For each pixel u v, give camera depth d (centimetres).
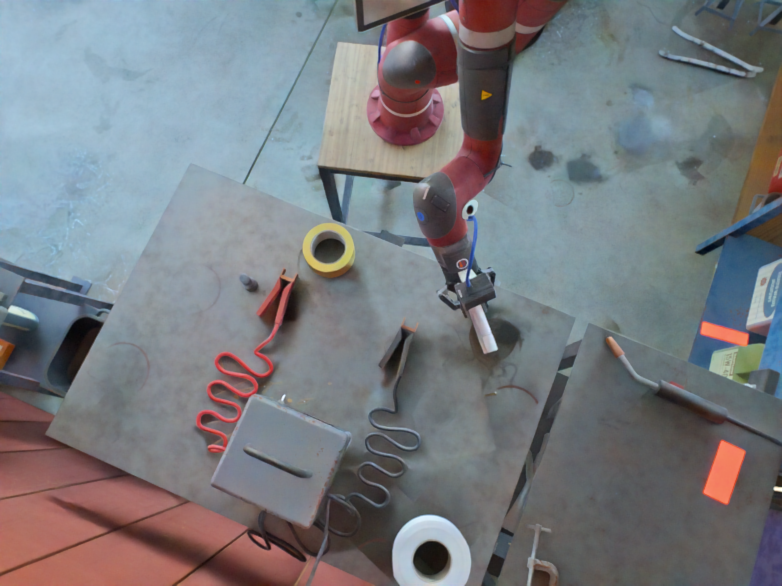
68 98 227.0
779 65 229.0
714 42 231.4
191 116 225.1
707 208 216.1
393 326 125.6
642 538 116.1
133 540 120.0
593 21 233.7
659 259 211.8
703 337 184.7
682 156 220.7
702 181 218.4
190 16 234.8
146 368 123.8
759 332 182.3
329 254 129.2
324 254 129.2
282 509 103.3
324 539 111.0
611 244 213.2
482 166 105.8
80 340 163.9
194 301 127.0
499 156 106.1
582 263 211.6
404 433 120.7
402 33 114.7
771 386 131.4
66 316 166.7
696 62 227.7
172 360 124.2
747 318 186.0
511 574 114.7
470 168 105.0
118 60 230.6
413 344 124.8
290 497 103.7
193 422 121.3
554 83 227.7
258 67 229.7
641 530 116.4
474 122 98.5
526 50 230.9
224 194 132.4
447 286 117.8
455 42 111.1
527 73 228.7
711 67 227.5
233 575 124.3
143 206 217.1
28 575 88.8
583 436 120.4
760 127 223.2
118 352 124.6
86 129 224.0
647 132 222.9
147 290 127.6
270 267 128.6
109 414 121.8
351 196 217.6
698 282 209.9
